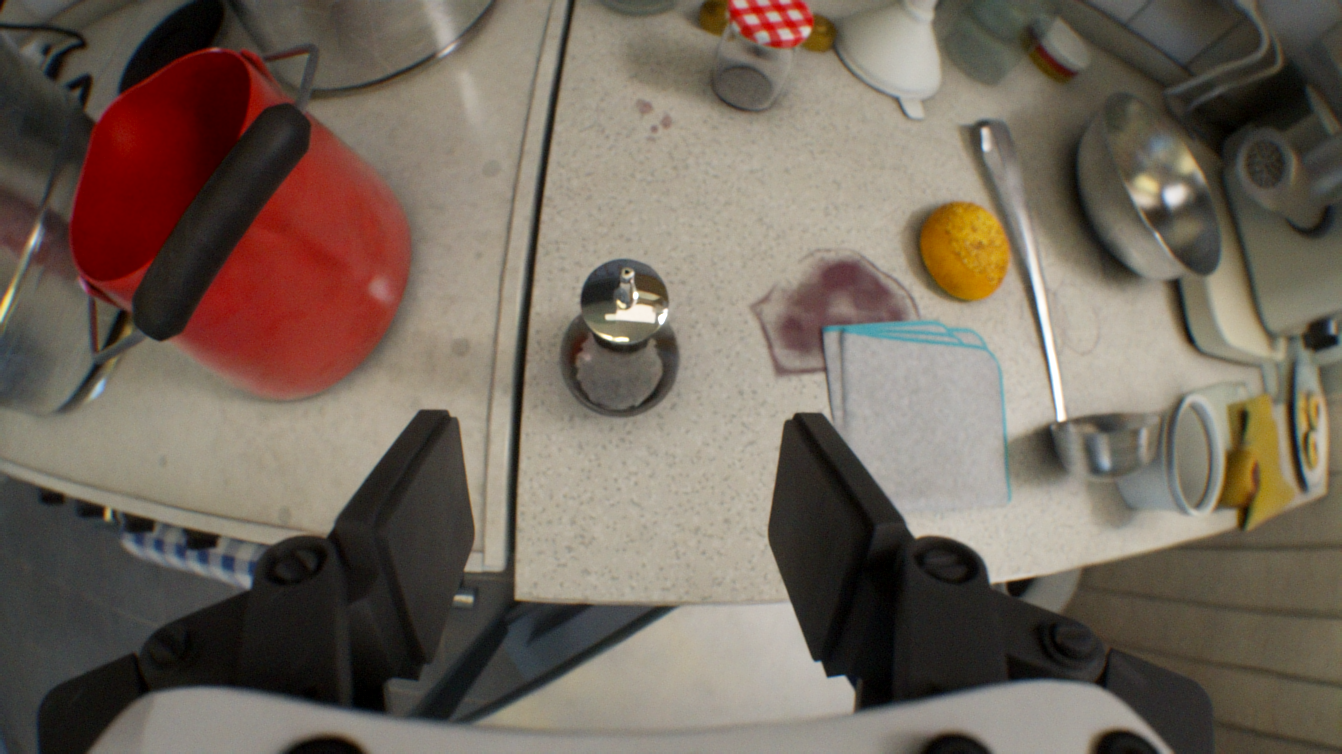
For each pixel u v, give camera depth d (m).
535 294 0.314
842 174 0.352
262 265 0.180
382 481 0.071
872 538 0.068
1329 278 0.235
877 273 0.341
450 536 0.091
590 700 0.392
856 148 0.358
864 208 0.349
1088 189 0.342
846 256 0.340
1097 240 0.378
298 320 0.216
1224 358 0.385
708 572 0.296
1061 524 0.326
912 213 0.354
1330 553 0.371
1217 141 0.469
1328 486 0.399
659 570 0.294
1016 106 0.394
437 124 0.327
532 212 0.327
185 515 0.259
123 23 0.319
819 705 0.409
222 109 0.200
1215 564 0.638
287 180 0.177
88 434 0.257
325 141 0.206
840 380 0.321
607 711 0.392
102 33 0.314
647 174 0.335
